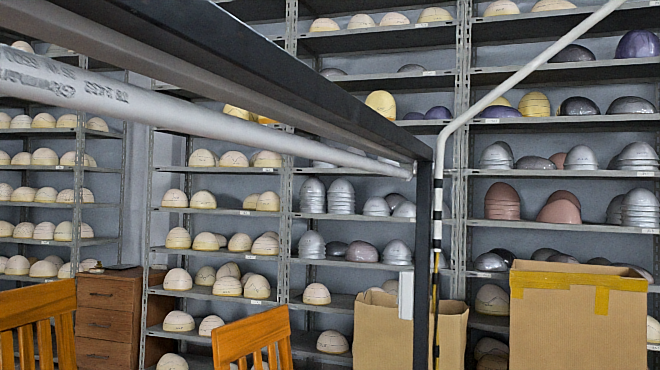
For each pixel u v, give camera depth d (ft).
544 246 10.271
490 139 10.684
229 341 5.068
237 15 11.900
